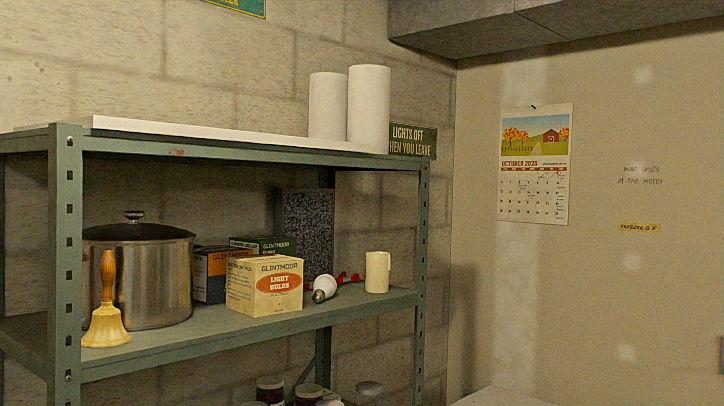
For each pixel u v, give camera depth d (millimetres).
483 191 2188
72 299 842
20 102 1135
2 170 1112
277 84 1606
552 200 1990
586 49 1909
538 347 2039
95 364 874
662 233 1754
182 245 1093
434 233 2208
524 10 1578
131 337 983
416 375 1488
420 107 2104
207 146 1000
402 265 2069
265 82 1575
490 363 2176
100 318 947
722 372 1613
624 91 1826
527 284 2065
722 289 1647
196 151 985
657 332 1767
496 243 2151
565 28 1744
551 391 2008
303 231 1592
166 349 960
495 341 2159
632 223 1813
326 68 1743
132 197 1311
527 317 2067
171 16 1362
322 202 1641
